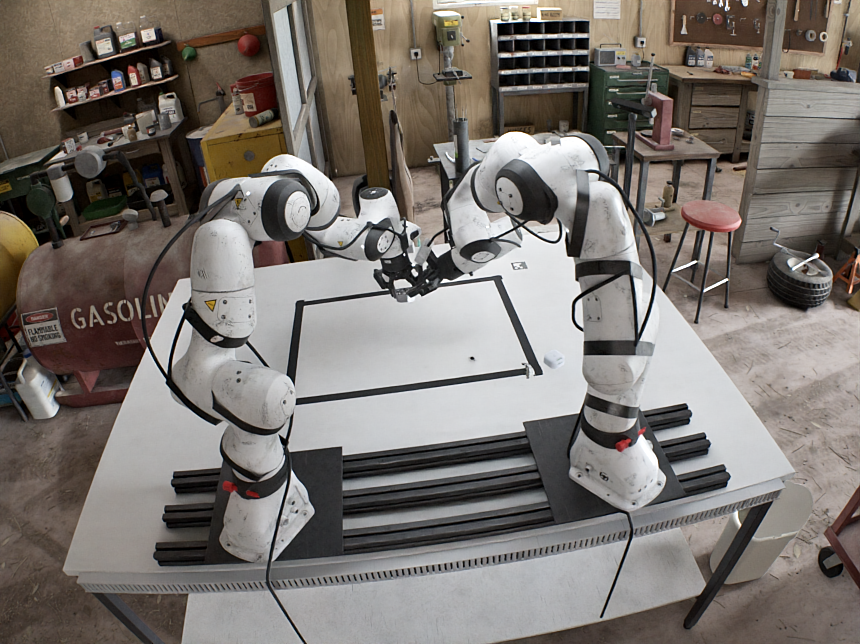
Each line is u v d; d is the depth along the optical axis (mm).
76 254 2509
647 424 1262
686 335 1591
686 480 1132
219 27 4381
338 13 4479
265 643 1547
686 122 4850
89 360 2609
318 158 4605
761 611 1659
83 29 4126
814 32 4827
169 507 1162
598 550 1747
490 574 1717
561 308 1753
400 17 4572
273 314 1848
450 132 5029
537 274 1929
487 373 1529
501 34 4739
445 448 1274
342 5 4443
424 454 1258
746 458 1195
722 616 1677
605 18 4748
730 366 2746
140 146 4333
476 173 1091
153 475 1292
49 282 2440
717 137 4965
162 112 4561
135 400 1531
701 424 1301
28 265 2487
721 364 2766
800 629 1567
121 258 2485
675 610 1733
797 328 2945
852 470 2079
